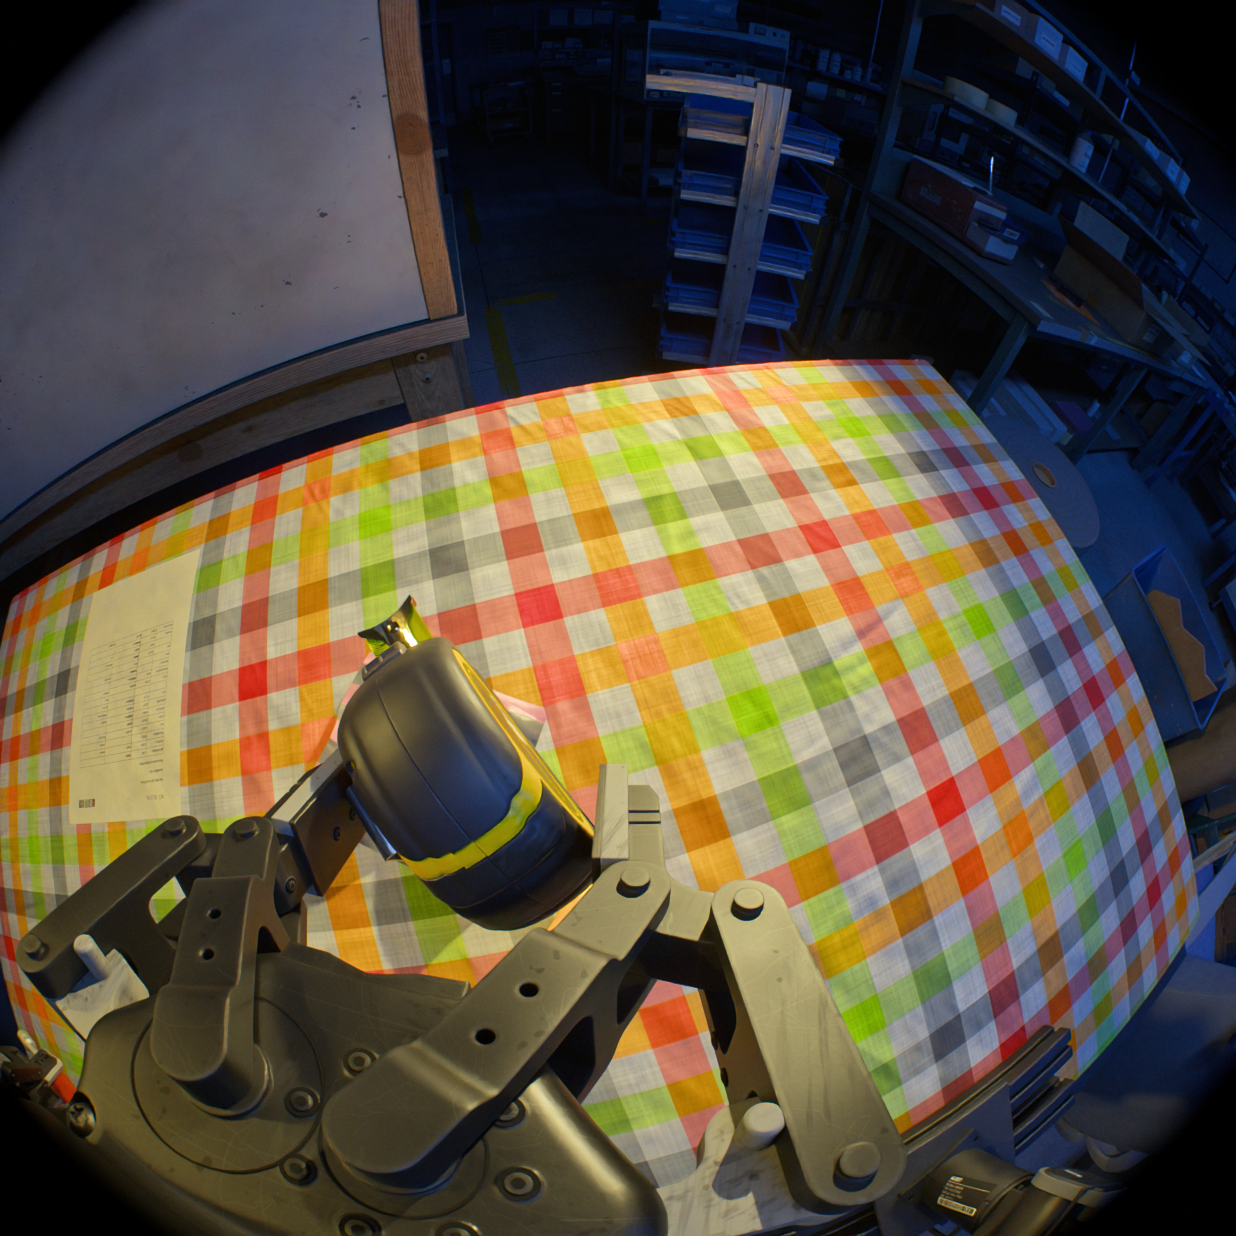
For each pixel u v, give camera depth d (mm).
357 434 1724
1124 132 528
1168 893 273
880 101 2459
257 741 362
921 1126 204
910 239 1161
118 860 59
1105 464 1955
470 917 101
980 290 1004
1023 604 451
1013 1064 214
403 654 126
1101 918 281
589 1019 56
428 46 3988
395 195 414
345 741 105
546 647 415
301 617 419
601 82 3609
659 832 99
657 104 2065
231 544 456
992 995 267
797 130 811
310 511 477
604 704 394
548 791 107
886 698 400
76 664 375
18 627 387
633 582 446
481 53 4318
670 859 340
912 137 2411
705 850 343
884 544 477
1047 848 327
